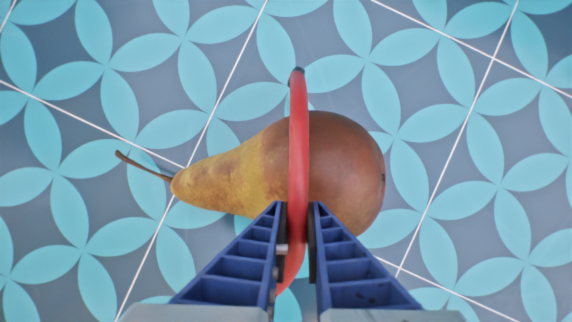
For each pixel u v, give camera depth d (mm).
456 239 208
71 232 204
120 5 207
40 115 205
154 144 206
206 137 207
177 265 205
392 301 73
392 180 208
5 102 205
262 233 100
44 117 205
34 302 203
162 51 207
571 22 212
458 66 210
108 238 205
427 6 211
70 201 205
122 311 204
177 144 206
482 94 210
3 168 204
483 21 211
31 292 203
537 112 210
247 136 207
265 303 66
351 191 139
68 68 206
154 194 205
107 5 207
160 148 206
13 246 203
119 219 205
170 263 205
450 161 209
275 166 144
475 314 207
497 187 209
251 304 73
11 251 203
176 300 66
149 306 60
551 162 210
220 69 208
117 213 205
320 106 208
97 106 206
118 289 204
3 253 203
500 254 208
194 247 205
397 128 209
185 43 208
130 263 204
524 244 208
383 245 207
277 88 208
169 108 207
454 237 208
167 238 205
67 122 206
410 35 210
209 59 208
